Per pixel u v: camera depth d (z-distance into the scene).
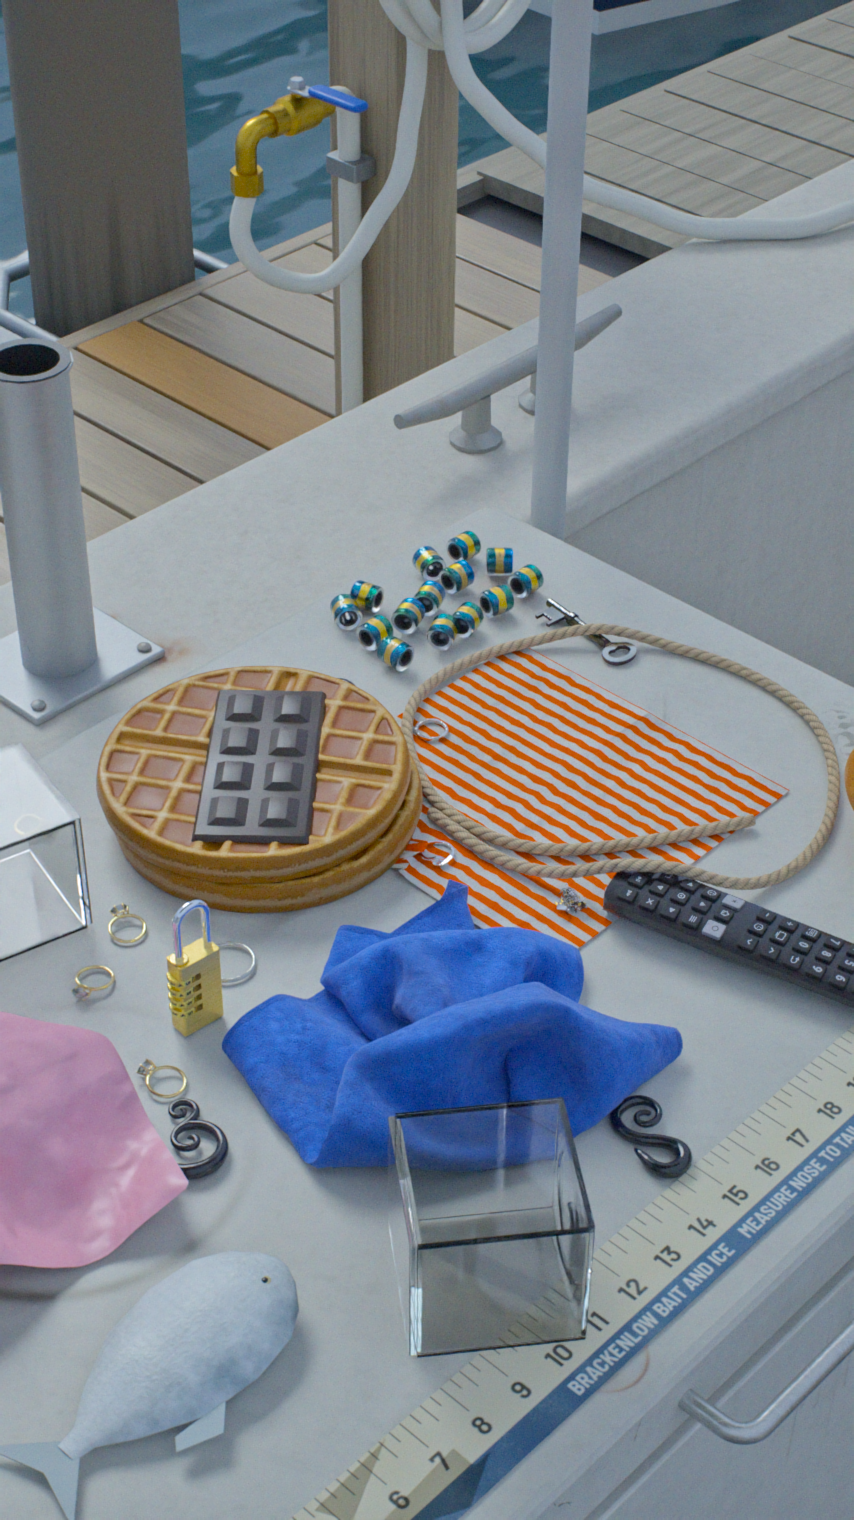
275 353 3.793
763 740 1.347
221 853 1.204
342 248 2.164
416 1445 0.958
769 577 2.020
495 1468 0.950
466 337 3.840
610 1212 1.061
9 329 3.990
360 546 1.621
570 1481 0.952
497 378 1.712
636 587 1.475
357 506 1.663
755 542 1.972
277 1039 1.123
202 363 3.764
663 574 1.880
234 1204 1.064
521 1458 0.954
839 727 1.358
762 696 1.382
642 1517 1.039
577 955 1.181
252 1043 1.121
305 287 2.089
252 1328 0.982
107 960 1.194
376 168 2.118
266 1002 1.140
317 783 1.252
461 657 1.412
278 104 2.022
